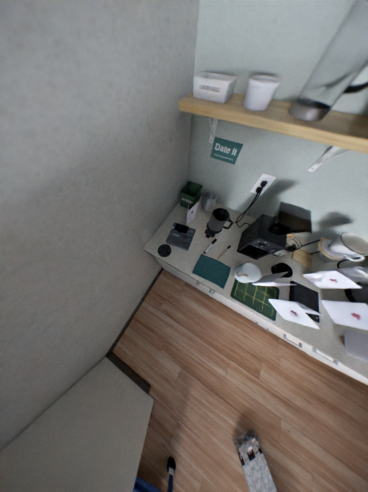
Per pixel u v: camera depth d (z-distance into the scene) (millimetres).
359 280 522
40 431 503
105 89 227
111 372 917
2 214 187
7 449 431
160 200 620
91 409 657
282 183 553
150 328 1193
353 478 818
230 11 303
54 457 467
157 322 1218
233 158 568
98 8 178
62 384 598
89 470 484
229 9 301
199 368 1063
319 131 279
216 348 1129
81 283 400
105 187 318
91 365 834
